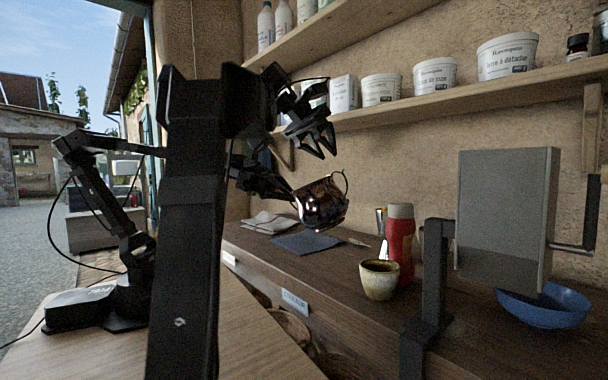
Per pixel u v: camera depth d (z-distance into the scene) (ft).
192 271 0.585
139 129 17.029
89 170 1.964
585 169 1.654
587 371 1.054
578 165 1.765
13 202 24.269
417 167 2.640
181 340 0.560
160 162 5.177
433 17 2.403
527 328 1.329
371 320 1.429
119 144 1.902
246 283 5.725
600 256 1.739
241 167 1.926
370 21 2.617
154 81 5.021
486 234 1.015
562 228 1.877
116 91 18.649
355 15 2.505
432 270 1.284
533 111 1.920
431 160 2.526
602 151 1.677
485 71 1.694
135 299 1.880
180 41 4.590
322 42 3.050
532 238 0.908
